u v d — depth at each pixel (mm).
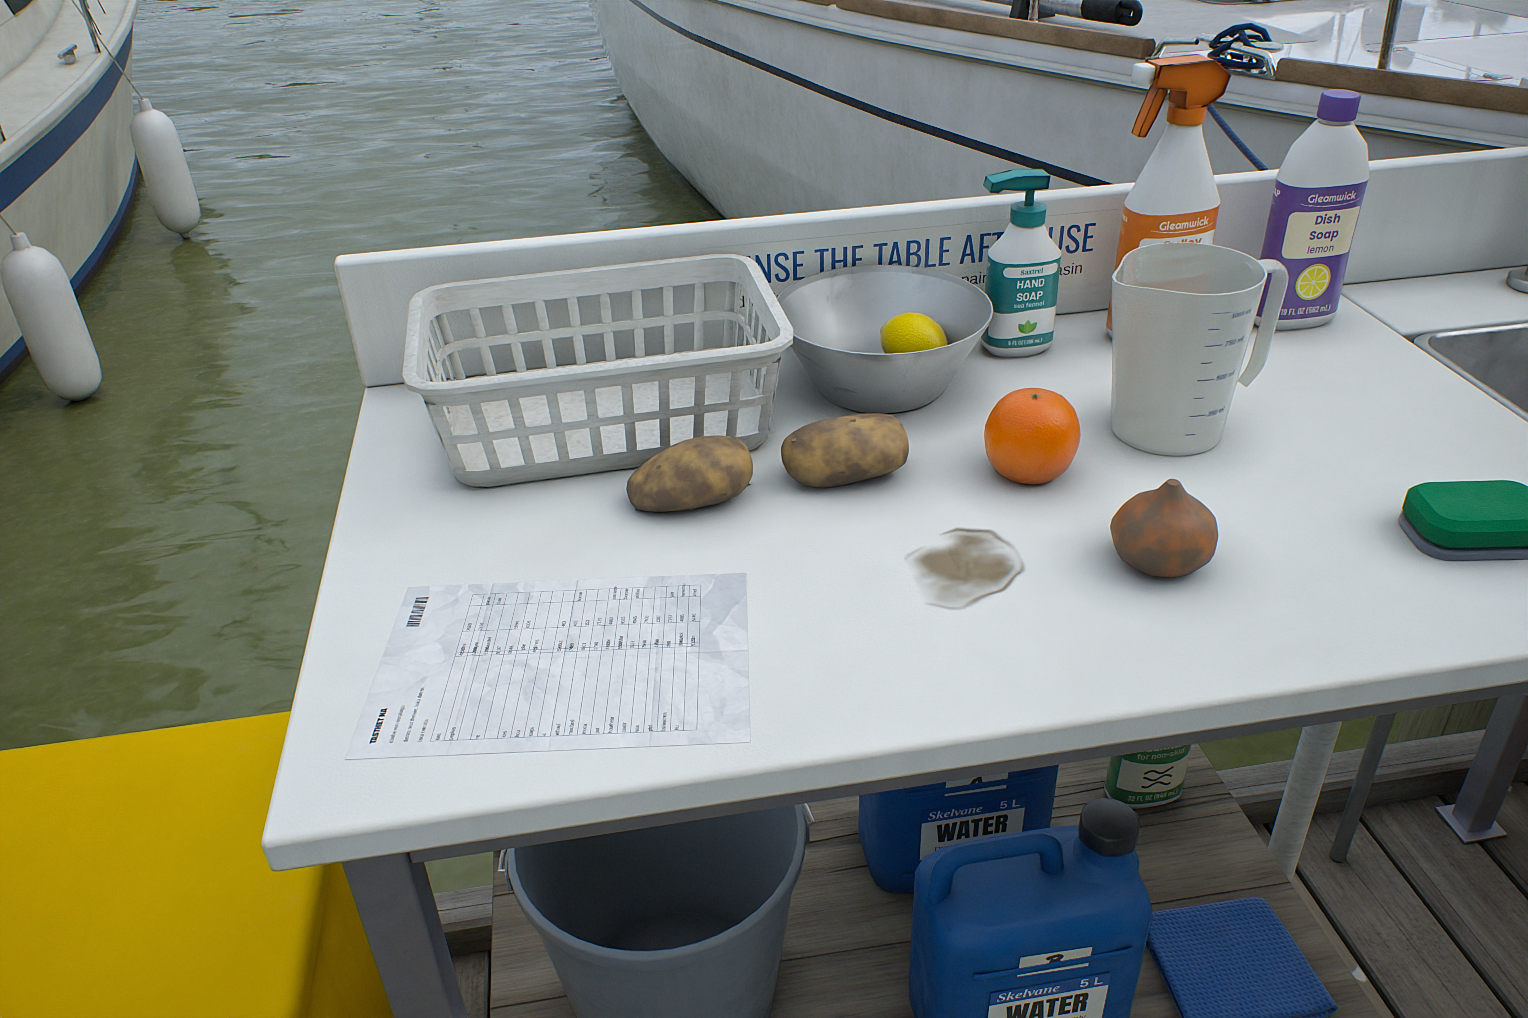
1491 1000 1572
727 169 5194
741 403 999
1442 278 1301
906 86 3772
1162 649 806
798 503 971
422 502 991
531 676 804
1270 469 990
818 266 1178
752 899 1321
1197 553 846
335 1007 1206
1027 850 1112
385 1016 1410
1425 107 2519
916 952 1207
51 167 5150
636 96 6305
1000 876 1141
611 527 951
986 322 1074
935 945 1123
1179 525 844
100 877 1183
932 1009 1174
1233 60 2855
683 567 903
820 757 734
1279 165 2817
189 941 1116
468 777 729
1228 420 1060
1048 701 767
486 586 890
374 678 808
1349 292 1279
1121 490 971
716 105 4996
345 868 755
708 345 1204
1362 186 1133
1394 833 1808
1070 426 949
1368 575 866
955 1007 1143
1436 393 1088
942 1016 1161
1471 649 795
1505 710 1688
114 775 1299
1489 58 2828
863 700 774
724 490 946
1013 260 1117
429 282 1121
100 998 1069
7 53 5678
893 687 783
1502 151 1247
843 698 776
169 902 1155
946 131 3688
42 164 5039
